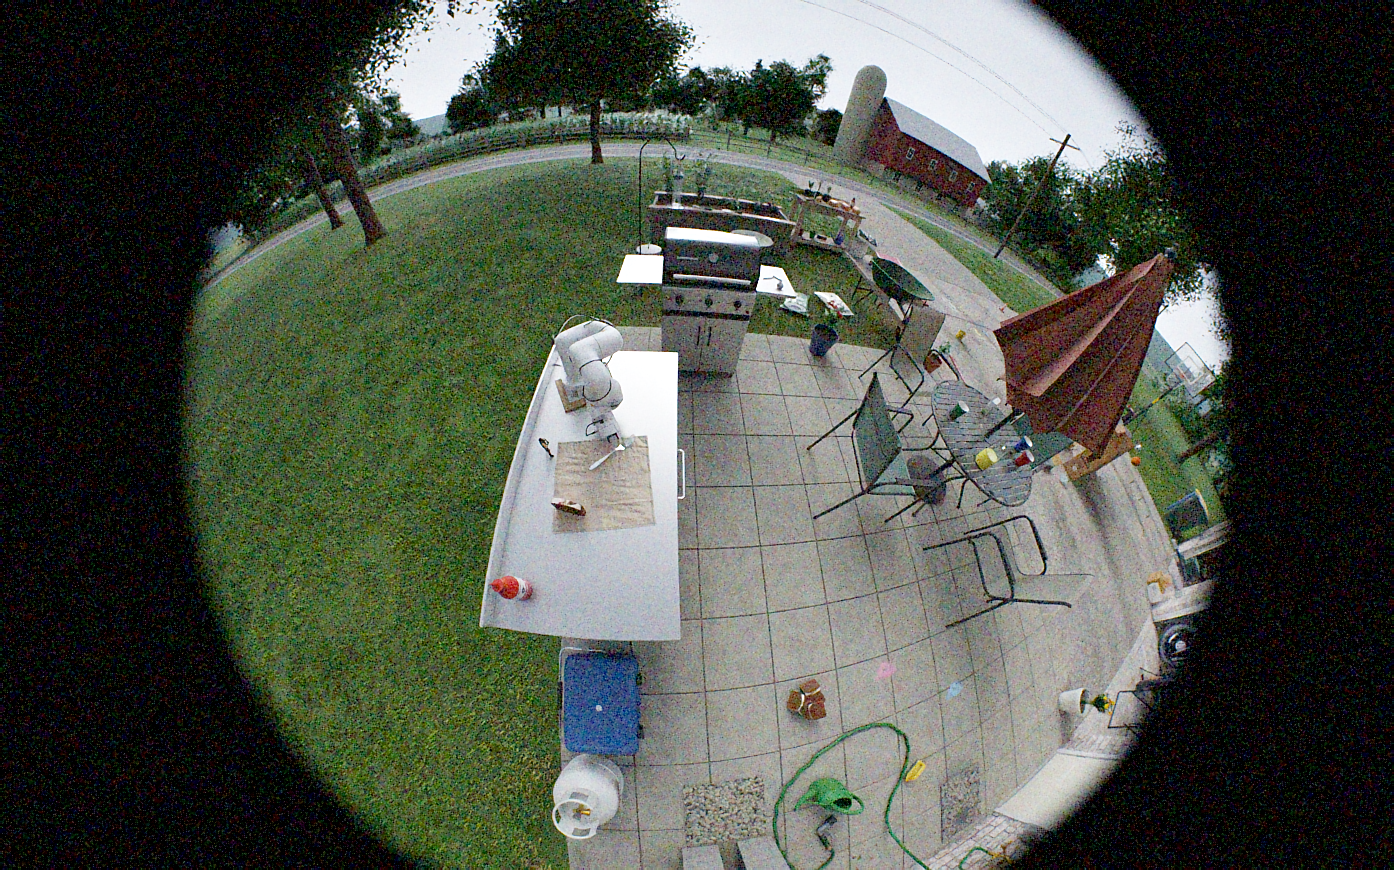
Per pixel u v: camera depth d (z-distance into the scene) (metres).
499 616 0.654
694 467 2.024
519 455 0.912
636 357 1.296
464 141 14.154
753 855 0.609
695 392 2.400
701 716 1.159
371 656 0.894
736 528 1.807
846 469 2.158
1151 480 3.008
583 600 0.732
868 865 0.547
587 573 0.778
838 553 1.771
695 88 49.213
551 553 0.791
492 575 0.682
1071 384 0.910
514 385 2.207
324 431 1.592
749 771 0.985
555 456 0.975
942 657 1.361
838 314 2.535
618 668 1.009
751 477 2.033
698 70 46.173
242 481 1.000
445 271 3.250
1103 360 0.735
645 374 1.243
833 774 0.963
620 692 0.951
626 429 1.077
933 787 0.824
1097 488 2.478
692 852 0.648
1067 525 2.045
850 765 0.990
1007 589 1.239
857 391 2.678
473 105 39.356
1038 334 0.965
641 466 1.000
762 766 1.004
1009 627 1.446
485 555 1.453
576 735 0.806
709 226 3.904
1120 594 1.488
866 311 3.669
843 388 2.670
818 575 1.679
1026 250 24.498
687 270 1.683
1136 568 1.679
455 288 2.963
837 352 2.986
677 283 1.775
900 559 1.771
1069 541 1.923
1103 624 1.316
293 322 2.342
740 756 1.036
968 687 1.214
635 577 0.793
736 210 3.882
